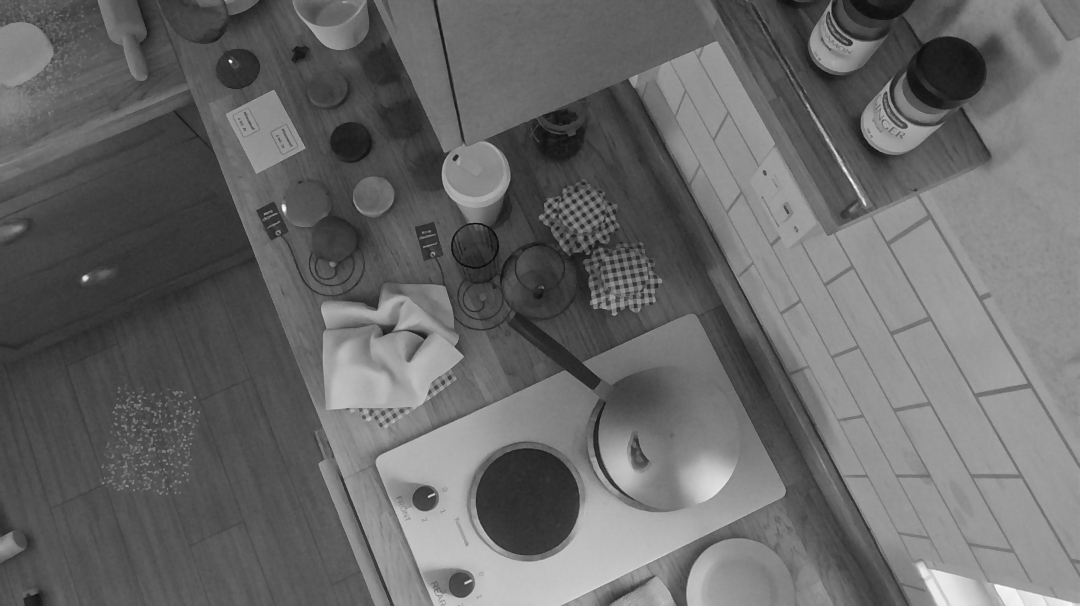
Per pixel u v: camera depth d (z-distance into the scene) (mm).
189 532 1931
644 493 952
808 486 1065
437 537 1044
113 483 1955
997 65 479
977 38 485
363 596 1899
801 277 872
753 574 1036
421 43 480
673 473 947
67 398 2002
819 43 504
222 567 1913
